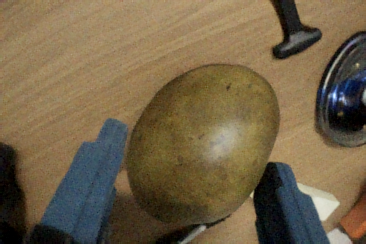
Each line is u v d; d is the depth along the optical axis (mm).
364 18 171
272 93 126
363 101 192
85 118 164
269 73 176
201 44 158
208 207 120
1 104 146
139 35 148
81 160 94
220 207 122
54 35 137
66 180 83
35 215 190
